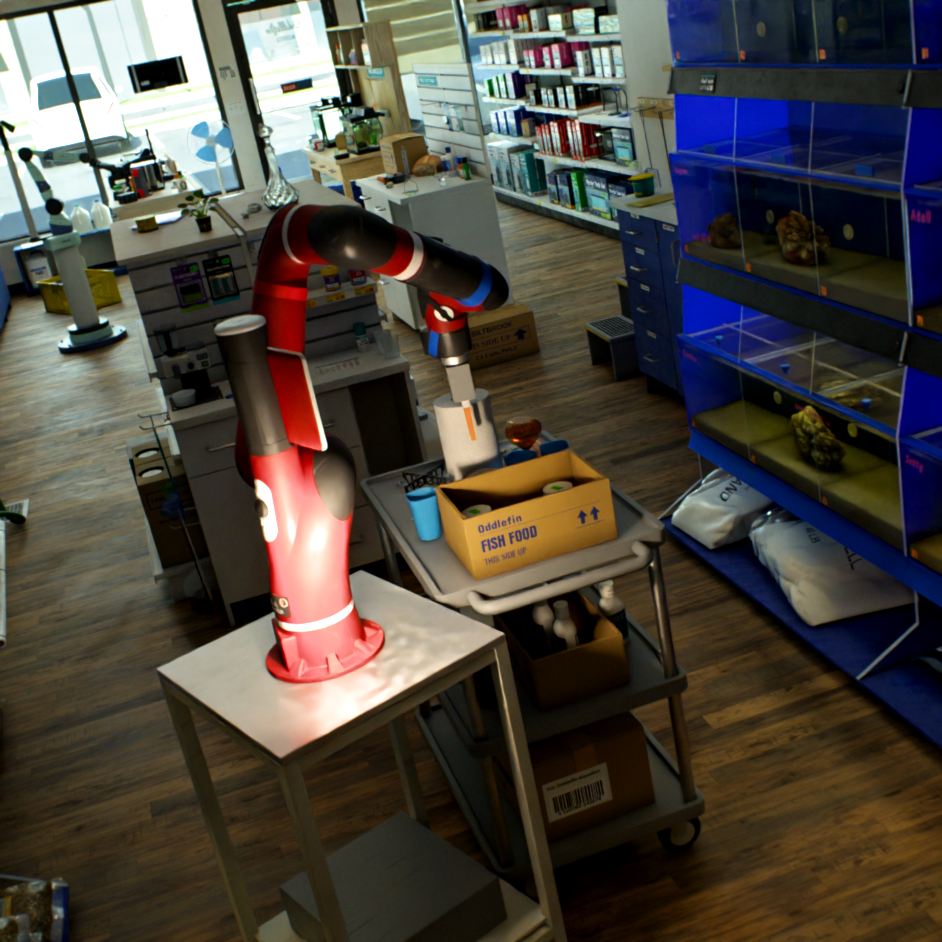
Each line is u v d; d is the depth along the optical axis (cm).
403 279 223.7
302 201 463.0
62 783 354.2
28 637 449.5
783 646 352.2
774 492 376.9
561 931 238.5
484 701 263.4
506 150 1075.4
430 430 468.2
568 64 921.7
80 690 404.4
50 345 911.7
